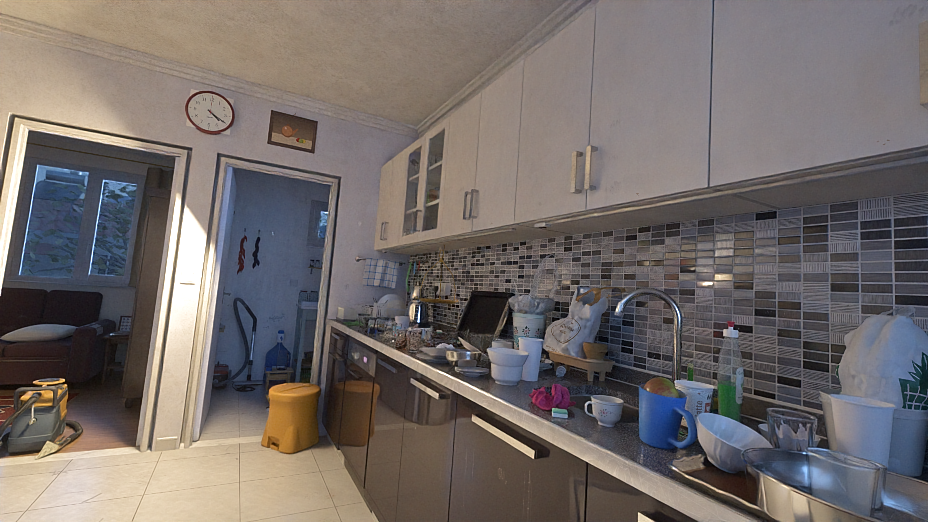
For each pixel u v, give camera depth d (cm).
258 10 222.4
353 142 344.0
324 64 272.0
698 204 117.3
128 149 488.1
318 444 304.6
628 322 155.8
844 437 76.9
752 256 120.7
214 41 255.2
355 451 235.6
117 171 488.4
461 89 290.4
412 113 337.4
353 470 235.0
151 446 280.7
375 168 351.8
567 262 188.2
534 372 141.8
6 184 246.5
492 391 122.5
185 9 226.5
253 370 480.5
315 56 263.2
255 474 251.4
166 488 228.1
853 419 75.6
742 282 122.3
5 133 247.3
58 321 441.9
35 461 248.6
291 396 287.0
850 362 86.2
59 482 226.7
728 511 60.2
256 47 258.2
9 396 360.9
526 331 182.6
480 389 123.7
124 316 455.9
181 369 282.3
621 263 161.6
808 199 104.4
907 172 81.3
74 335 394.1
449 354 148.3
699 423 75.0
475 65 259.6
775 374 112.6
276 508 216.0
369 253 346.2
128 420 325.4
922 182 86.3
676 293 140.2
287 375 458.0
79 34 259.5
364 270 338.6
